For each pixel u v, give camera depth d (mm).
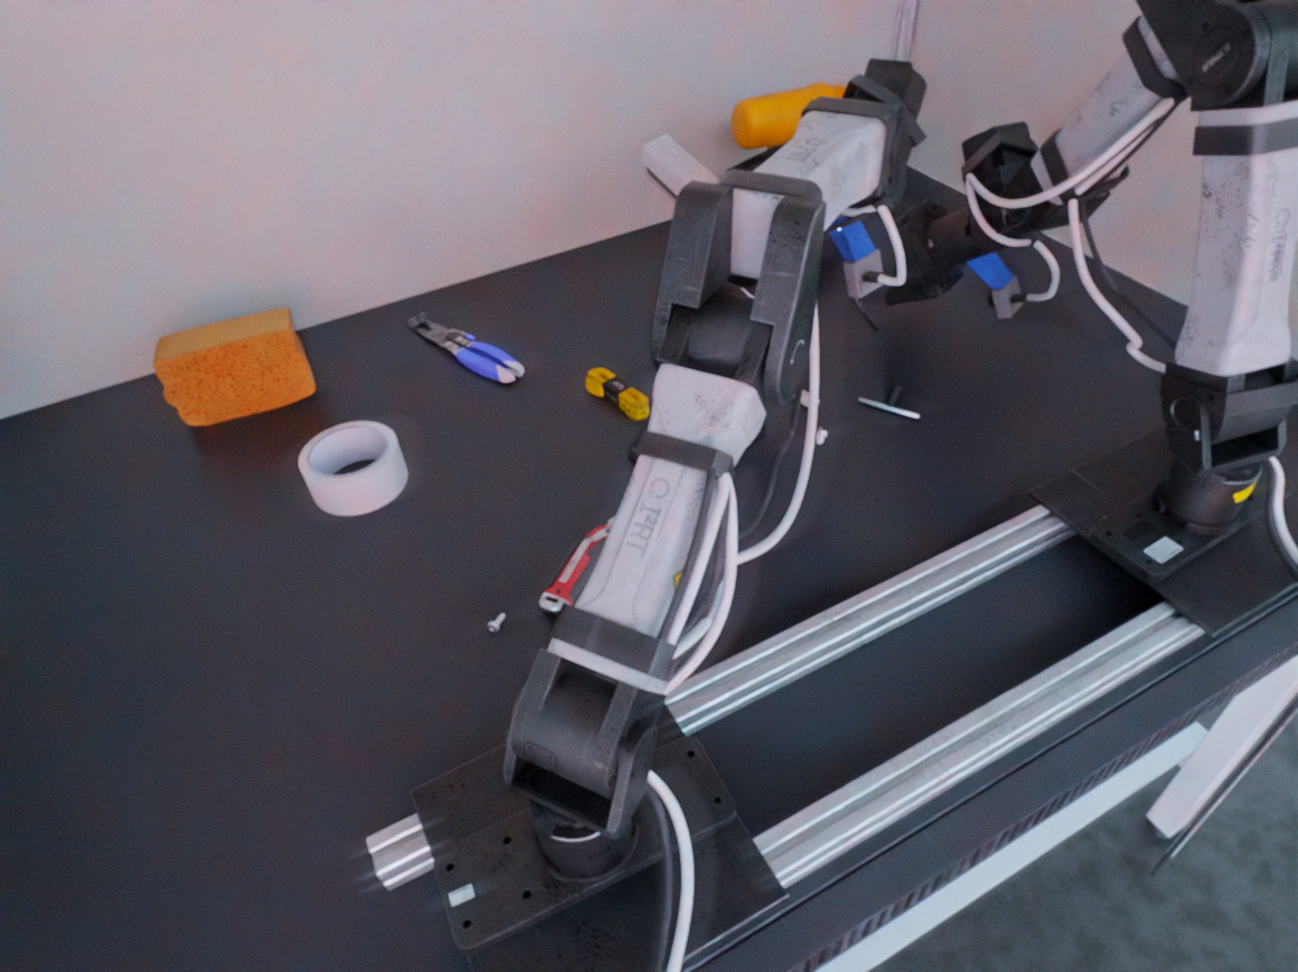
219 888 607
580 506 873
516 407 1000
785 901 581
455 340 1099
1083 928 1317
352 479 852
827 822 594
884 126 638
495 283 1213
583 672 520
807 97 1067
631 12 1111
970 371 1005
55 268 970
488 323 1137
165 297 1045
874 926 598
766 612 761
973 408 955
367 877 608
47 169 912
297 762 677
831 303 1129
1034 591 763
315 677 735
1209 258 661
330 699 718
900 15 1302
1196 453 697
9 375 1013
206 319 1084
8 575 843
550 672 499
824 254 1204
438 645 754
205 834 637
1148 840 1410
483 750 676
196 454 967
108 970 571
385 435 900
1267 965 1267
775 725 679
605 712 487
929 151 1376
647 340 1088
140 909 599
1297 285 958
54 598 818
